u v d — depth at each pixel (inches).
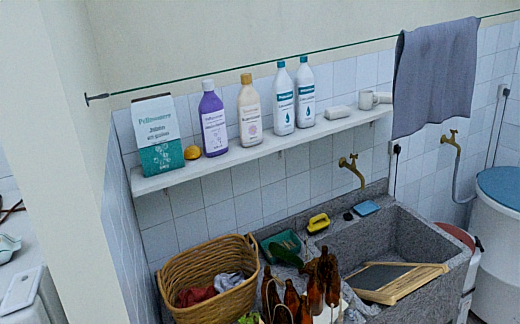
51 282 27.96
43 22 17.05
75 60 24.34
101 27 41.57
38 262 27.97
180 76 47.59
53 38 18.49
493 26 74.60
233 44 49.58
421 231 64.11
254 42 50.92
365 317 47.34
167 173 45.16
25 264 27.94
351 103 63.04
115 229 26.87
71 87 20.72
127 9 42.22
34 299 24.55
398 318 50.03
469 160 86.44
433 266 50.83
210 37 47.79
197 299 49.55
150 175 44.73
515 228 69.09
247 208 59.72
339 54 58.47
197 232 56.65
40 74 17.65
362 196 70.43
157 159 44.42
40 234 20.05
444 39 39.59
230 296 45.38
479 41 74.02
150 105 42.03
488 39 75.19
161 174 45.10
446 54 40.17
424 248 64.10
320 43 56.10
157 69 45.95
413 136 73.78
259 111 48.78
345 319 46.72
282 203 62.96
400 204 69.22
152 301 48.57
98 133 28.41
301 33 53.98
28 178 18.87
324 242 63.27
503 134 88.65
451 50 41.33
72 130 19.11
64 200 20.06
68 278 21.60
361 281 58.30
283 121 51.31
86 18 37.96
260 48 51.64
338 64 59.03
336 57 58.39
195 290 49.66
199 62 48.17
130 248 34.55
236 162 46.86
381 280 54.82
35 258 28.50
